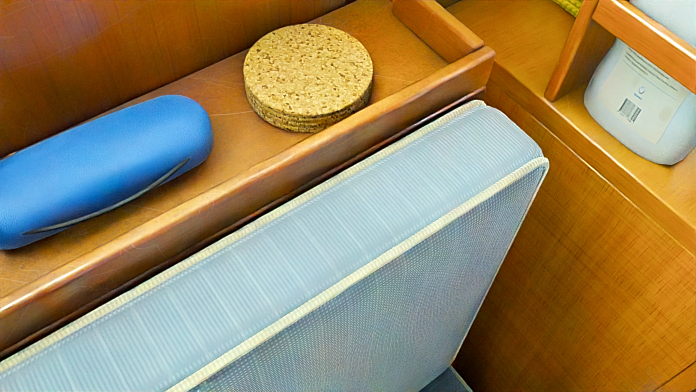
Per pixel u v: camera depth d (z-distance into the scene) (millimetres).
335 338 412
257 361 365
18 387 334
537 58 594
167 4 431
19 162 384
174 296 366
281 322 363
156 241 368
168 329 355
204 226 387
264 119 458
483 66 461
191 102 422
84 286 357
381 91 480
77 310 371
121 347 348
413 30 514
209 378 350
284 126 451
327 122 448
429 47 509
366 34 516
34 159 385
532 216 659
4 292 376
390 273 399
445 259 439
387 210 405
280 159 395
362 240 392
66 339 353
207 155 421
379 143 451
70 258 390
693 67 429
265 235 393
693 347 554
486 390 970
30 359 346
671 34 437
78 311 372
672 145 501
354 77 460
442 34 485
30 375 338
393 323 468
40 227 374
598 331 658
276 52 472
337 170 439
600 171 546
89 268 350
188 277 375
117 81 451
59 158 384
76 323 358
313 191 416
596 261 607
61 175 376
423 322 521
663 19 449
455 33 472
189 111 414
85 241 398
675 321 557
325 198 411
